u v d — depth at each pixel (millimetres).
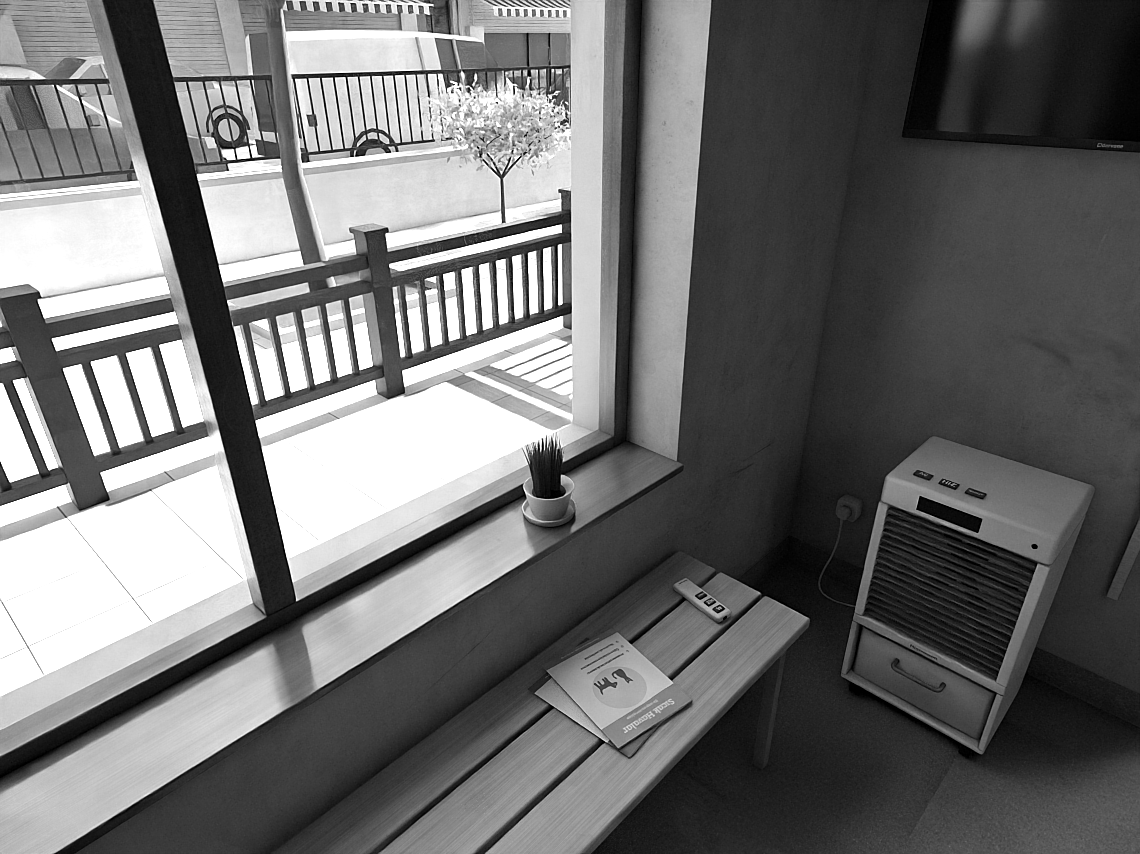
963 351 2070
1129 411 1854
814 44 1772
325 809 1412
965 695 1926
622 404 1978
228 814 1248
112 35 938
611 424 1990
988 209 1912
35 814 1077
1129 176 1702
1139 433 1856
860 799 1888
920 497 1799
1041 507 1718
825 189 2048
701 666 1674
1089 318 1844
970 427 2128
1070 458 1980
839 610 2498
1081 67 1638
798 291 2131
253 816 1289
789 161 1864
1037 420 2002
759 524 2479
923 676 1992
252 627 1363
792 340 2207
